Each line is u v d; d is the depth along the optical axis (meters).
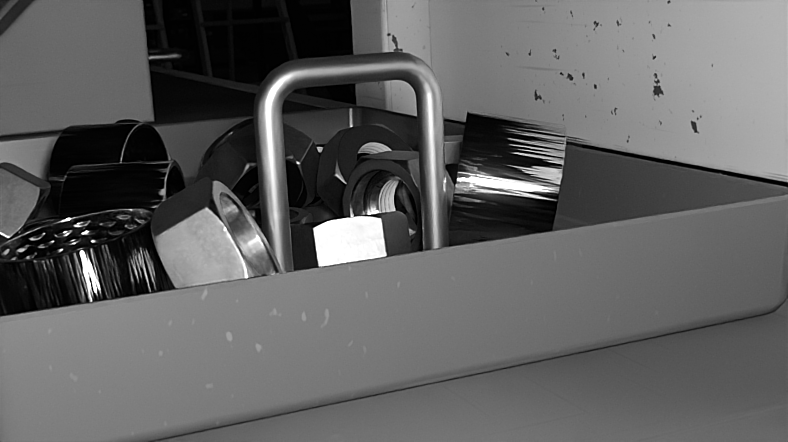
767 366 0.269
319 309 0.246
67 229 0.305
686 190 0.345
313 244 0.327
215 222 0.259
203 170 0.406
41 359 0.223
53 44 0.834
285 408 0.249
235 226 0.289
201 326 0.236
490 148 0.322
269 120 0.292
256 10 8.192
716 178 0.332
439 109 0.313
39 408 0.225
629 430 0.235
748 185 0.320
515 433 0.236
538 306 0.271
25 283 0.268
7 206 0.360
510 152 0.321
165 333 0.233
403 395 0.262
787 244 0.300
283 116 0.568
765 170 0.483
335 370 0.251
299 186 0.421
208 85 1.217
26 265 0.266
